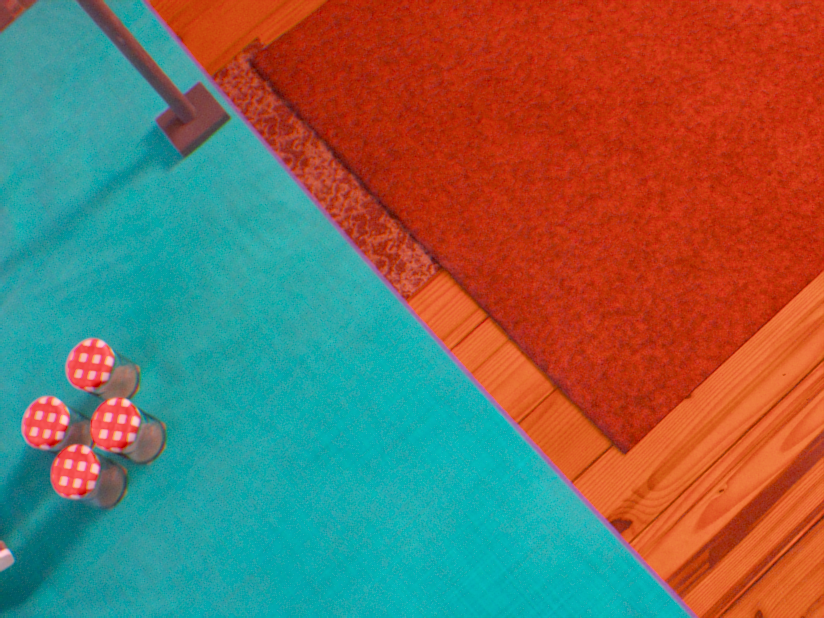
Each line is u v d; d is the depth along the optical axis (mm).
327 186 1936
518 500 866
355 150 1949
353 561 854
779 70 1983
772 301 1849
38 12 1035
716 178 1919
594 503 1761
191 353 909
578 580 847
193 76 997
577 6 2037
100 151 976
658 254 1878
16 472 881
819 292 1859
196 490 873
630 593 843
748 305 1848
